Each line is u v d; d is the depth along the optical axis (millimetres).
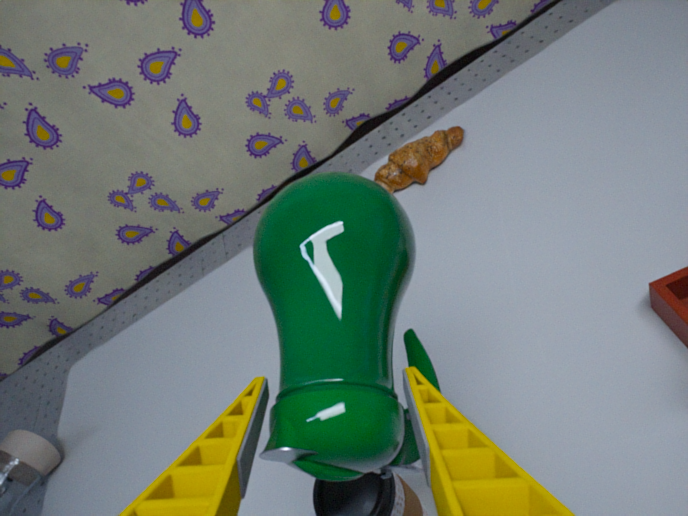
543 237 521
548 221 530
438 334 511
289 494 484
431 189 654
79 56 641
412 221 635
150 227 835
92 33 634
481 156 645
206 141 764
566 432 397
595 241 488
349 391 177
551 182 561
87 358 821
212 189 810
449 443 150
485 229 566
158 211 821
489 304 503
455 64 875
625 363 406
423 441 145
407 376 186
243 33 681
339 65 770
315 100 780
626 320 427
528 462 397
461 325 504
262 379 192
